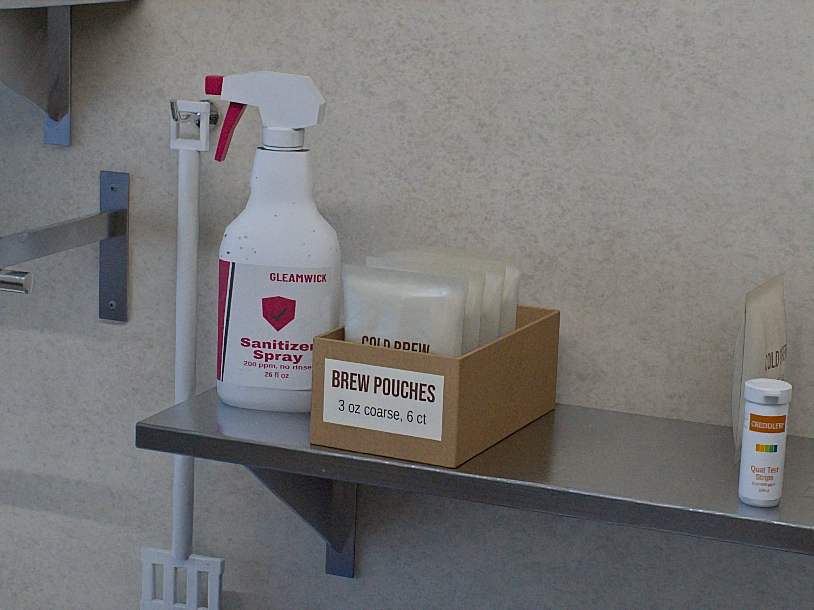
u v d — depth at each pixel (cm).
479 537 172.2
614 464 148.8
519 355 155.5
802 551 136.3
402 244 170.1
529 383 158.3
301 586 179.9
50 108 178.8
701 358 161.6
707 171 158.7
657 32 158.2
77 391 185.5
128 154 178.9
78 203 181.8
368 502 175.8
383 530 175.7
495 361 150.9
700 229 159.7
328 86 170.1
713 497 141.5
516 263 156.5
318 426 150.5
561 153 163.1
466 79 165.2
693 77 157.7
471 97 165.3
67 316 184.5
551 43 161.8
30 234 166.8
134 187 179.3
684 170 159.4
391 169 169.2
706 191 159.0
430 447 146.7
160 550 180.5
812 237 156.3
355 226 171.5
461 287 146.9
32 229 168.0
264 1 171.0
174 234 178.5
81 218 174.5
